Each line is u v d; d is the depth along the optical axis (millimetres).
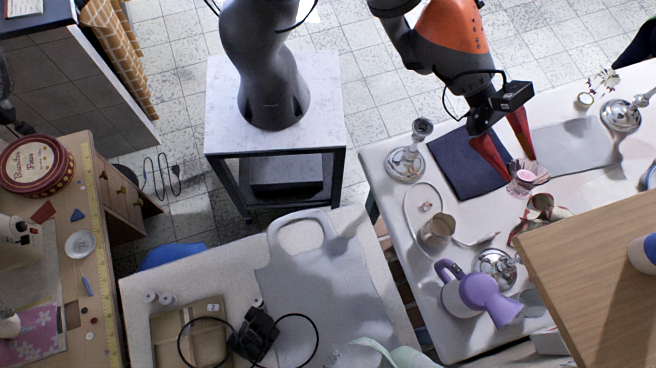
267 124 1307
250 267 1144
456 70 824
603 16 2524
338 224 1193
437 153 1227
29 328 1115
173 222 2015
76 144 1319
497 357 986
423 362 576
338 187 1653
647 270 541
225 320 1080
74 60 1515
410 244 1132
